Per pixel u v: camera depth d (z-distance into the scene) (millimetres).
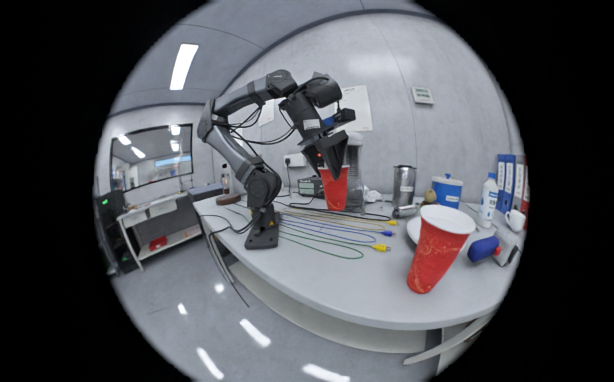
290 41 572
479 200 256
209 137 242
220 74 853
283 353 310
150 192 815
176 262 820
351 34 348
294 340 414
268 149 993
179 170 1230
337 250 224
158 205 748
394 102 453
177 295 432
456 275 76
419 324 51
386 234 246
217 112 231
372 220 333
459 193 239
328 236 276
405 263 155
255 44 564
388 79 413
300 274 171
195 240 1398
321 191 566
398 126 488
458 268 84
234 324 445
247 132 1107
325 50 502
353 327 392
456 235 56
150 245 645
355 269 170
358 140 356
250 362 193
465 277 59
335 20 302
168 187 1132
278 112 852
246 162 249
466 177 310
